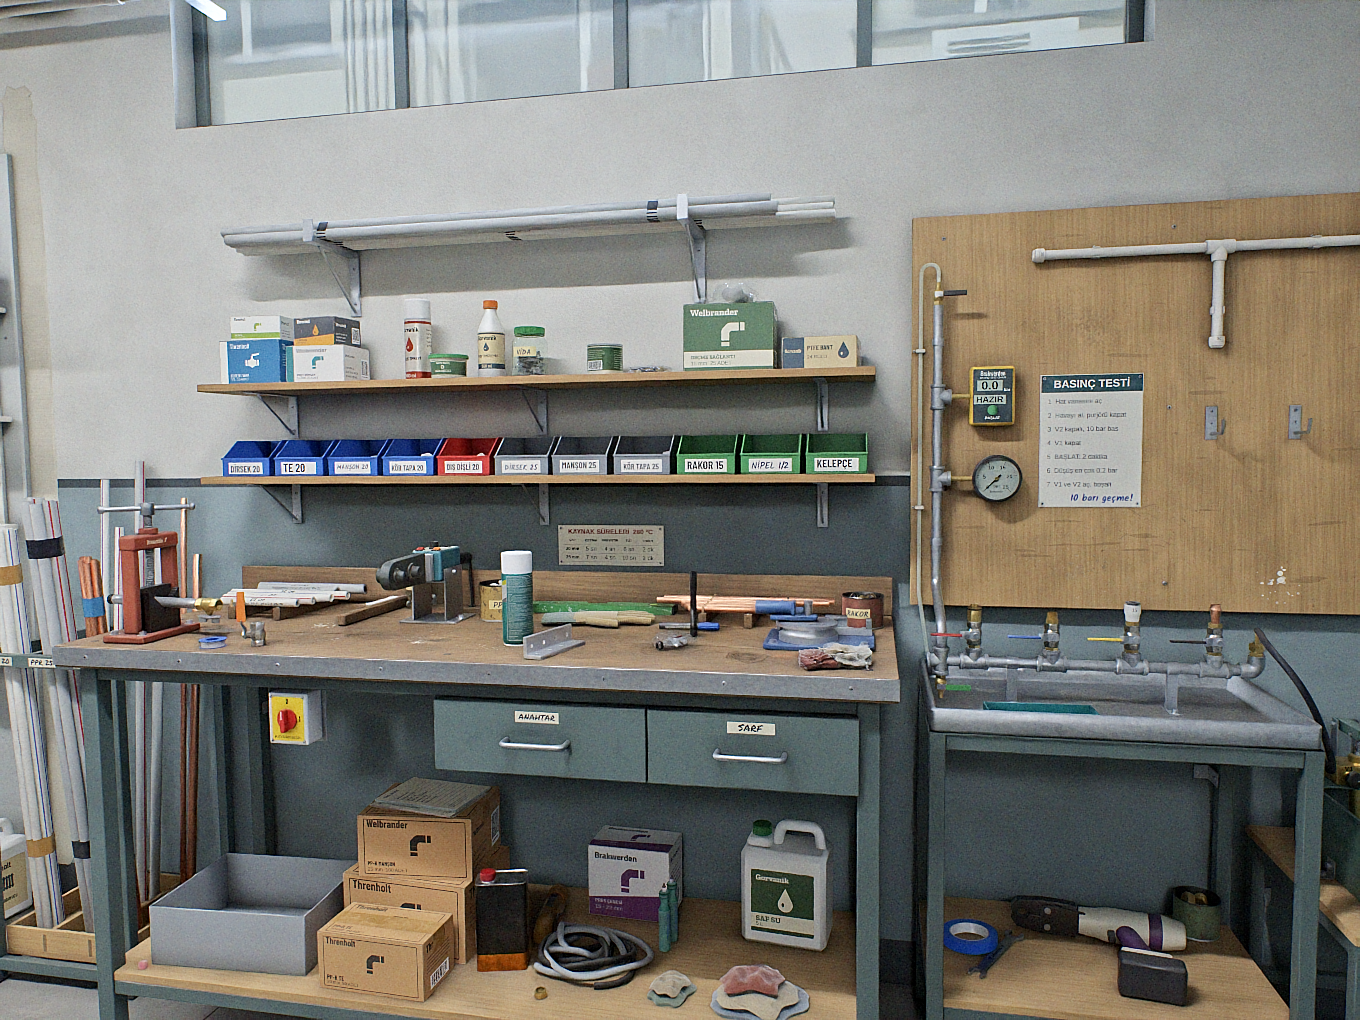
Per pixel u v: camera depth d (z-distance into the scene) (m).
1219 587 2.008
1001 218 2.044
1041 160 2.056
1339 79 1.931
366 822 2.049
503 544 2.375
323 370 2.256
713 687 1.649
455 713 1.776
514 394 2.341
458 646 1.879
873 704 1.627
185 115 2.515
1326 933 2.051
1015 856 2.173
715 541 2.264
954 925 2.005
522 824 2.419
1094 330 2.022
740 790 2.295
